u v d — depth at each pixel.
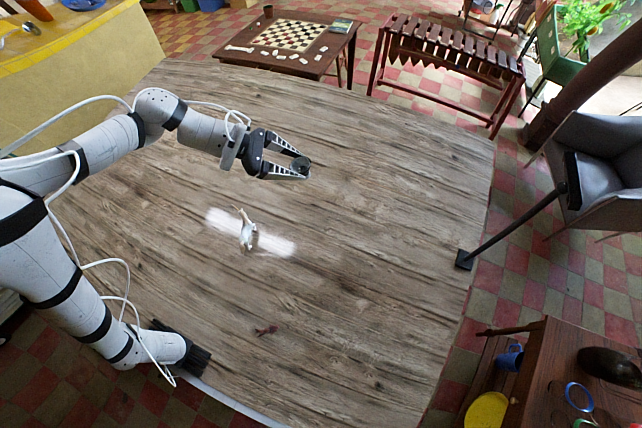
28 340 1.478
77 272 0.316
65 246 0.936
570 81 1.477
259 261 0.909
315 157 1.069
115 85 2.057
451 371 1.428
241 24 2.927
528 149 2.072
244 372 0.768
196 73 1.326
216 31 2.893
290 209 0.982
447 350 0.779
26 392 1.355
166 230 0.958
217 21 3.025
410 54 1.552
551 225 1.780
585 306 1.511
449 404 1.345
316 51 1.461
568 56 1.585
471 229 0.939
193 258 0.915
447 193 0.998
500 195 1.887
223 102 1.213
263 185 1.023
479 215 0.960
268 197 1.003
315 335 0.813
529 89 2.109
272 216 0.973
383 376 0.758
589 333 0.836
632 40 1.181
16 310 1.419
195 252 0.924
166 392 1.387
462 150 1.079
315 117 1.154
